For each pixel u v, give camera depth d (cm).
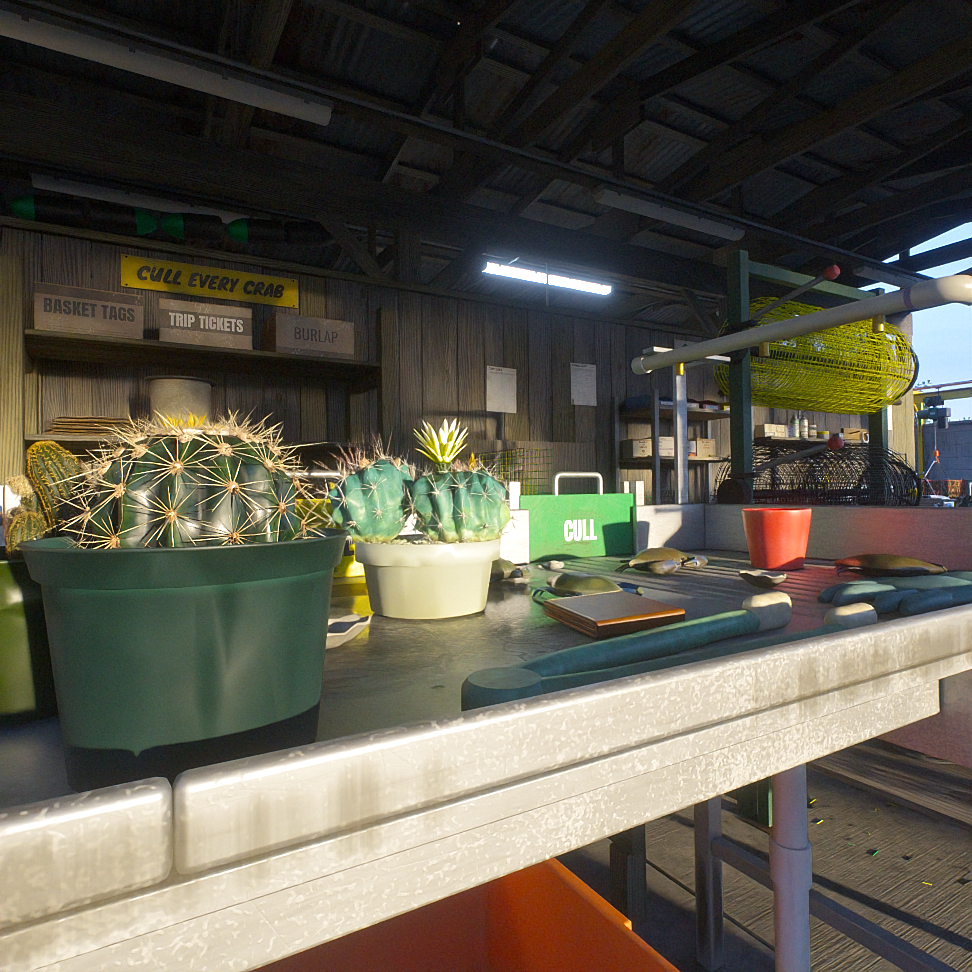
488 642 55.9
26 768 31.3
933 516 98.8
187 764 26.8
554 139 497.8
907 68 285.7
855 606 53.0
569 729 30.4
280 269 326.3
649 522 129.4
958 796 156.7
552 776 29.9
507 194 552.8
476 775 27.8
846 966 130.7
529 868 81.9
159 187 357.1
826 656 40.9
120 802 21.1
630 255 452.5
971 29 344.3
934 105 430.3
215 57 251.4
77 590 26.1
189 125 445.0
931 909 147.9
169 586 25.6
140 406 293.6
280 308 326.4
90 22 231.9
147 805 21.4
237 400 315.0
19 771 31.0
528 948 80.6
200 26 373.4
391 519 68.5
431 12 380.7
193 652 26.5
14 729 36.6
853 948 135.8
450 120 460.7
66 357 266.0
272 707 28.8
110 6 355.5
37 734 35.7
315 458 333.9
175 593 26.1
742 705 36.7
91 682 26.4
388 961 82.2
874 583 72.0
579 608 60.7
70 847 20.3
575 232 427.7
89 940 20.5
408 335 362.2
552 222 611.6
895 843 175.3
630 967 65.7
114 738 26.4
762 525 101.1
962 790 159.8
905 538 102.3
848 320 85.9
